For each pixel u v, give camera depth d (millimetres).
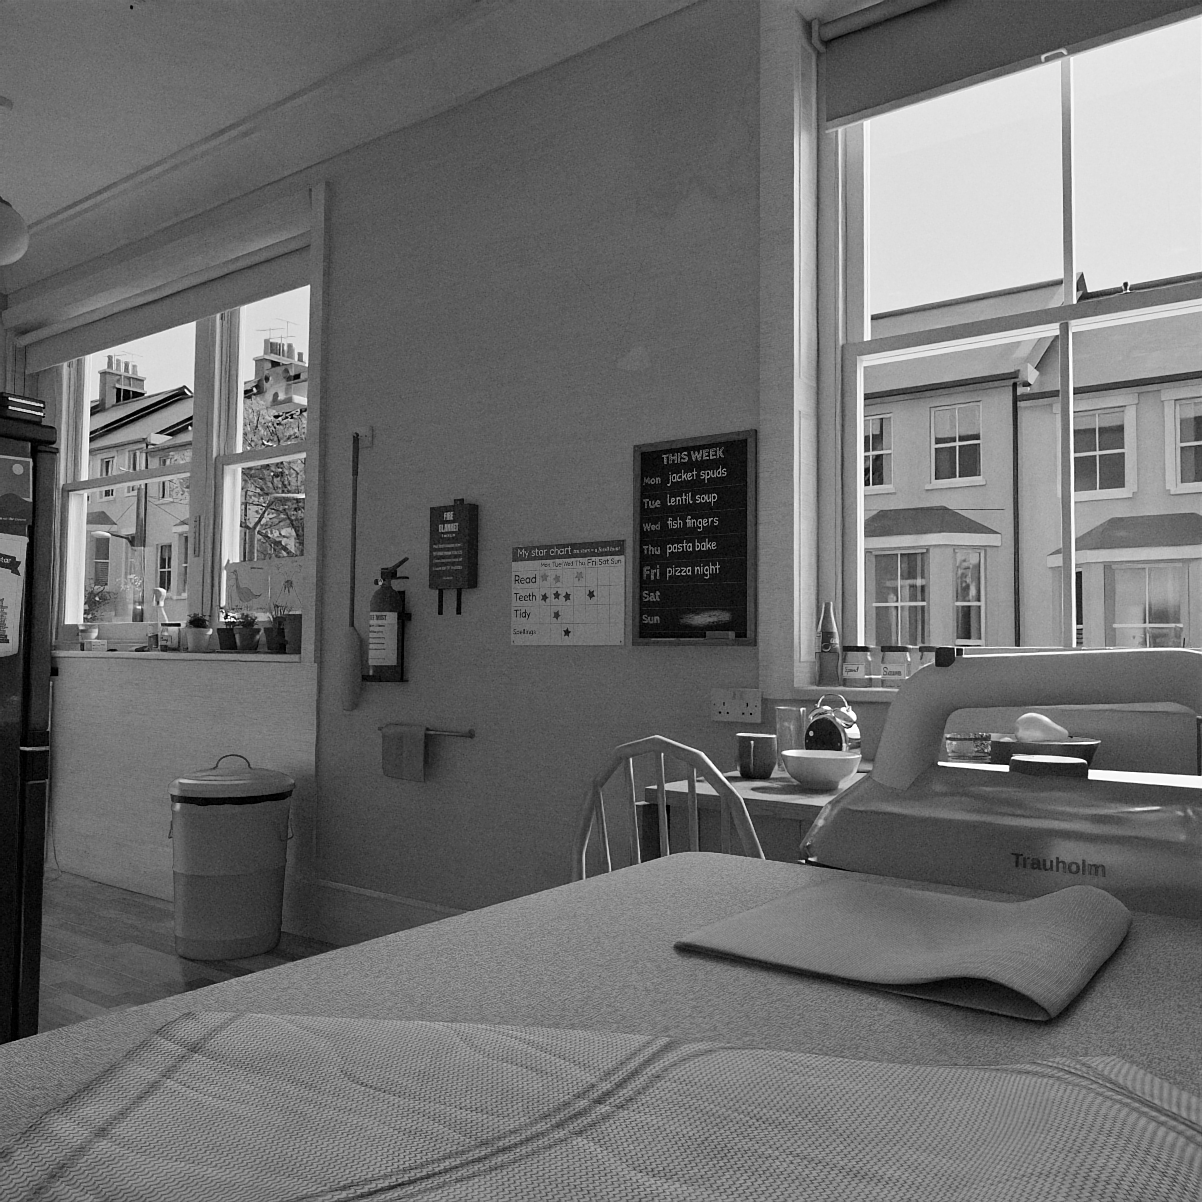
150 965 3263
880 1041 326
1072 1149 208
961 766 605
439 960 407
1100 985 383
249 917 3359
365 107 3555
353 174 3669
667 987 376
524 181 3185
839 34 2668
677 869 582
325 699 3633
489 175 3274
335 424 3667
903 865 601
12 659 2264
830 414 2685
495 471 3203
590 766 2937
